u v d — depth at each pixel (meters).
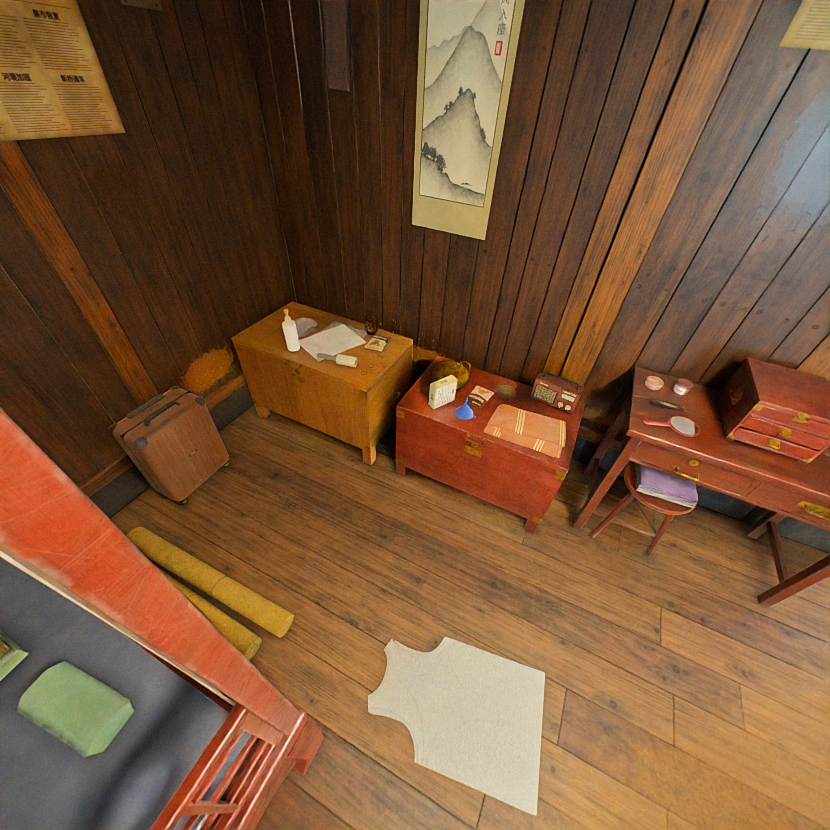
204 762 0.676
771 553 2.019
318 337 2.161
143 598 0.388
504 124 1.520
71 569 0.309
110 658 1.050
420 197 1.836
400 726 1.409
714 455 1.443
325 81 1.715
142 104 1.478
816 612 1.804
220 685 0.588
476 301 2.050
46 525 0.280
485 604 1.744
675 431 1.528
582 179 1.517
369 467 2.285
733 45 1.137
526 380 2.219
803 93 1.148
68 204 1.380
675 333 1.711
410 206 1.892
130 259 1.625
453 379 1.833
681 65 1.220
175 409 1.807
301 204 2.164
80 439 1.691
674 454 1.530
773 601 1.766
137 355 1.794
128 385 1.802
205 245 1.911
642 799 1.304
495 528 2.033
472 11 1.354
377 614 1.687
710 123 1.270
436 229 1.898
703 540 2.052
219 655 0.555
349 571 1.821
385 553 1.896
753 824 1.275
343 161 1.903
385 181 1.871
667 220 1.478
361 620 1.665
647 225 1.497
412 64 1.533
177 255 1.801
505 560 1.905
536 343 2.045
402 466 2.188
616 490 2.265
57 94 1.257
